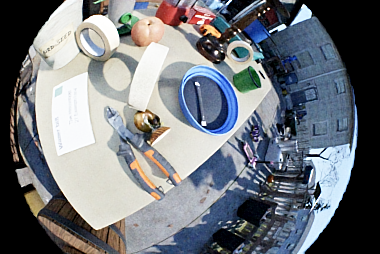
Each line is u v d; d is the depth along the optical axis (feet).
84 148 0.442
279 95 11.026
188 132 0.761
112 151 0.526
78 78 0.420
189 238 2.883
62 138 0.351
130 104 0.424
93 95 0.495
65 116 0.373
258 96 1.418
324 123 7.476
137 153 0.592
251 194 4.943
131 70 0.622
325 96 5.759
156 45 0.349
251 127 5.299
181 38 0.863
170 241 2.535
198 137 0.793
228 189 4.023
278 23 6.199
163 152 0.664
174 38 0.823
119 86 0.580
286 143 5.089
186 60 0.842
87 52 0.409
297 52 7.560
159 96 0.696
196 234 3.050
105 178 0.478
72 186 0.346
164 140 0.677
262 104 6.613
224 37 0.740
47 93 0.282
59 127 0.344
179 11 0.638
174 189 2.999
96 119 0.499
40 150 1.027
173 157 0.689
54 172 0.282
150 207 2.572
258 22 0.738
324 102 6.389
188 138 0.755
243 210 3.915
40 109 0.243
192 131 0.776
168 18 0.715
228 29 0.650
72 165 0.380
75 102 0.415
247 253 2.019
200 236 3.111
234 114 0.922
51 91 0.306
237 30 0.606
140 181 0.505
